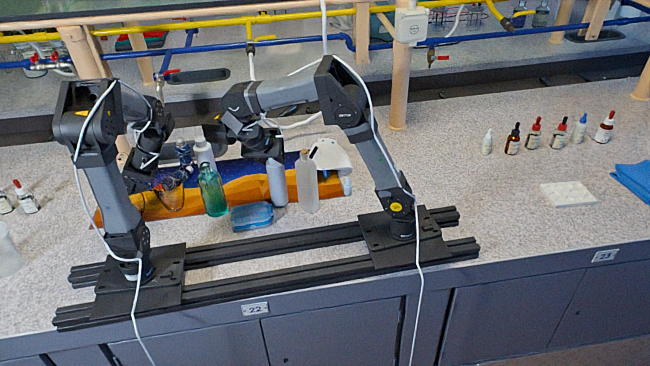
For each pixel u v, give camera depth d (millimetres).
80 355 1084
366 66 1963
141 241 934
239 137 981
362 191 1295
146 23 3734
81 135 777
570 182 1274
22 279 1082
